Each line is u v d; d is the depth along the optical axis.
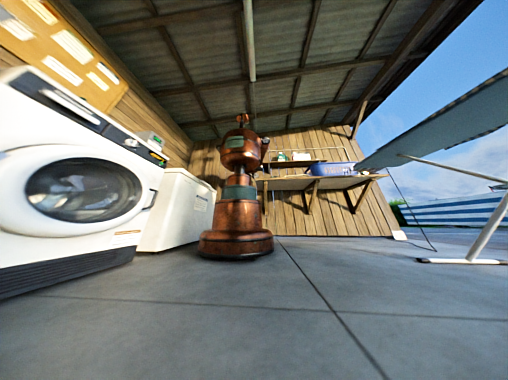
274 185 1.646
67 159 0.425
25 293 0.377
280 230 1.649
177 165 1.969
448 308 0.306
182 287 0.409
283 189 1.848
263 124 2.473
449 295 0.359
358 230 1.570
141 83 1.464
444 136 0.691
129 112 1.274
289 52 1.443
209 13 1.045
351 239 1.522
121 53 1.313
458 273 0.512
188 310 0.302
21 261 0.354
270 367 0.183
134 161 0.683
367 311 0.296
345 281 0.446
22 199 0.337
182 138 2.130
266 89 1.825
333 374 0.174
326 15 1.201
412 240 1.424
